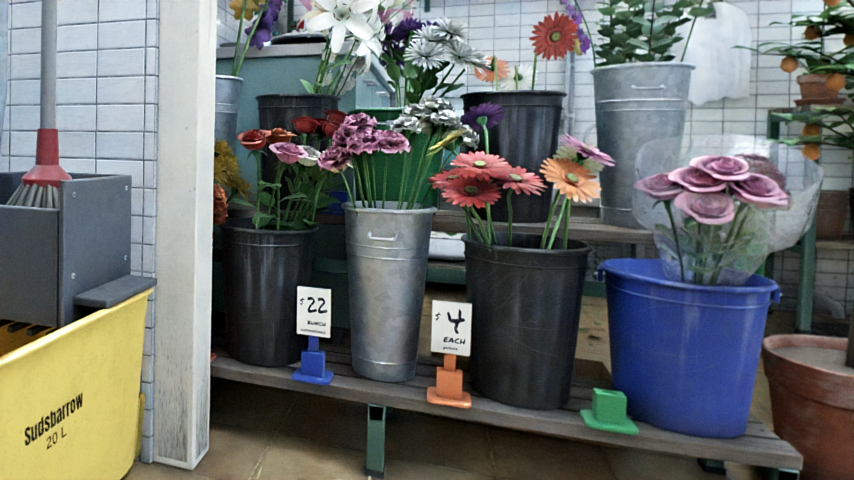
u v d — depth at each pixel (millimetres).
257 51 1623
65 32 1086
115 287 830
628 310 913
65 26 1086
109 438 795
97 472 771
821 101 1848
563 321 931
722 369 835
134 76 1033
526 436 1152
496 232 1110
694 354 845
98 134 1062
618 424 881
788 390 974
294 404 1286
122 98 1043
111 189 864
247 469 1022
